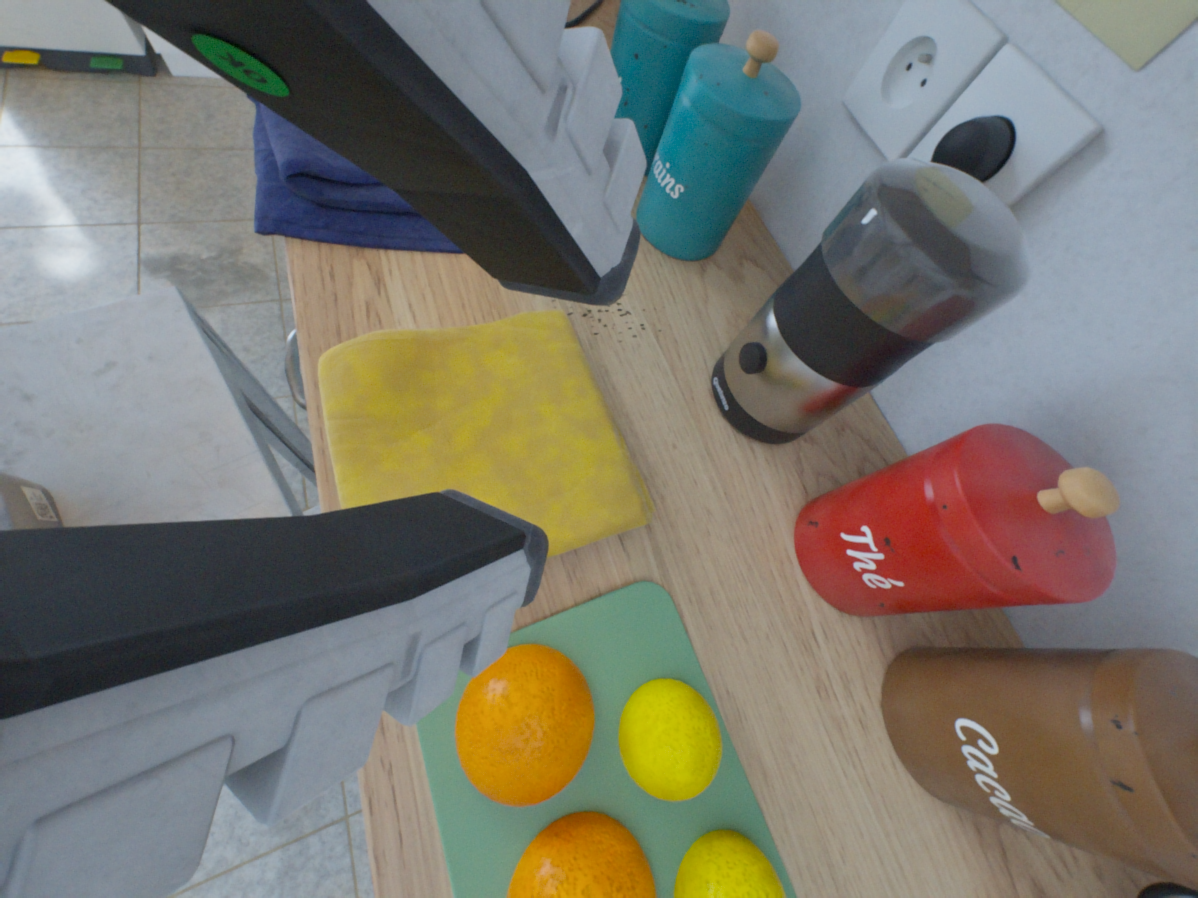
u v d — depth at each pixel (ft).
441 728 0.727
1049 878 0.883
